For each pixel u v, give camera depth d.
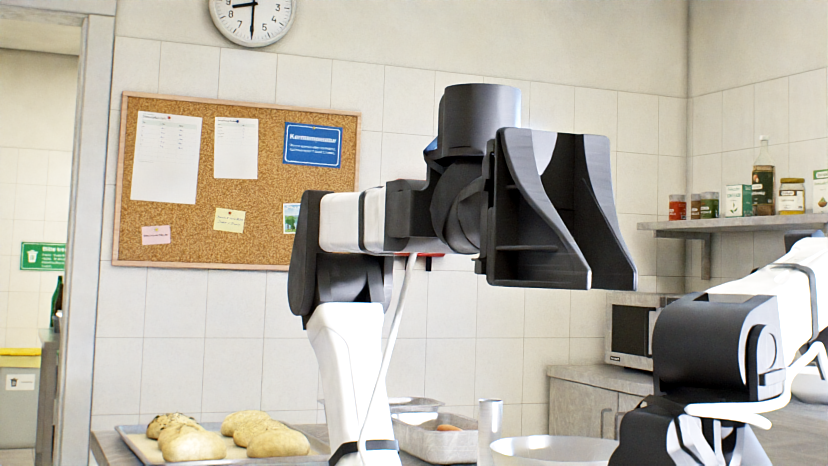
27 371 6.813
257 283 3.642
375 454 0.935
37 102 7.415
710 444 0.666
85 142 3.429
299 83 3.763
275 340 3.652
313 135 3.755
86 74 3.447
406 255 3.838
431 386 3.879
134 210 3.477
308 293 1.009
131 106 3.500
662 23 4.454
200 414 3.525
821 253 0.833
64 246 7.399
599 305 4.205
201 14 3.644
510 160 0.656
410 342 3.859
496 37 4.118
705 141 4.326
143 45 3.545
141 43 3.543
